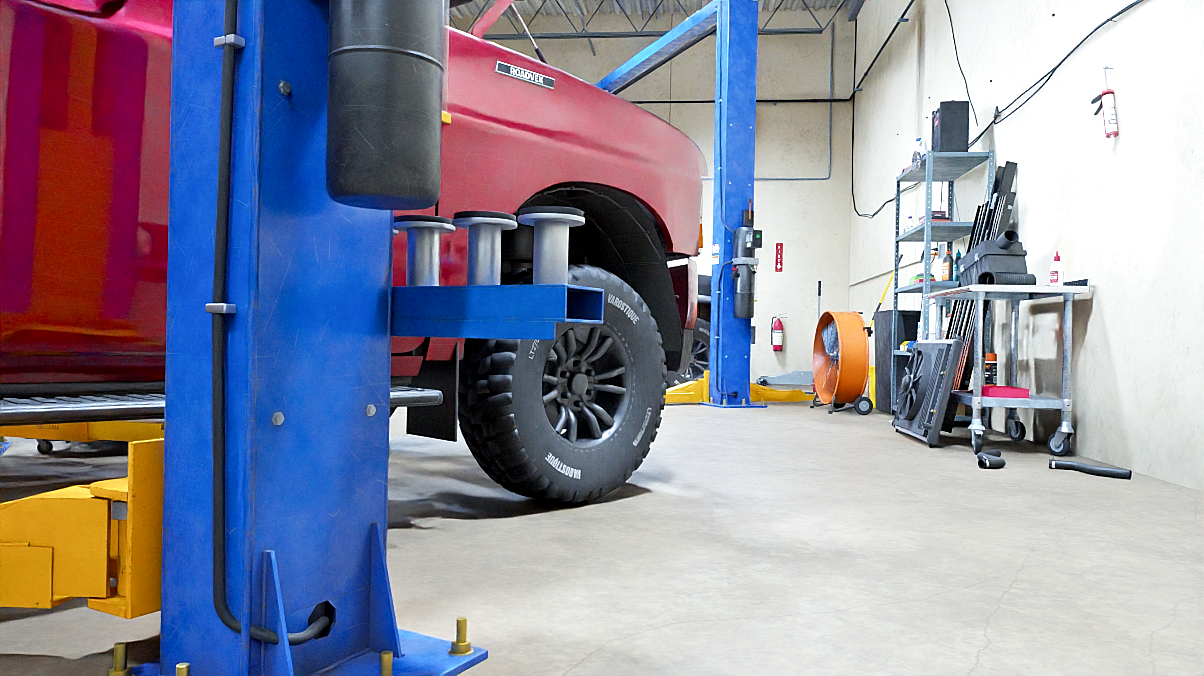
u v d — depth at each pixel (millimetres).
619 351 3051
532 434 2702
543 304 1380
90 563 1382
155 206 1894
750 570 2129
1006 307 5693
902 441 5047
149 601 1364
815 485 3421
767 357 11761
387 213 1513
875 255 9937
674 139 3236
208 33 1316
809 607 1841
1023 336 5386
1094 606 1891
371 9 1252
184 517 1334
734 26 7478
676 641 1616
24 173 1715
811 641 1632
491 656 1521
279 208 1304
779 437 5122
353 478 1452
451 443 4508
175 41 1353
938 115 6128
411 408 2658
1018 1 5595
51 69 1738
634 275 3379
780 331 11608
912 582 2052
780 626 1714
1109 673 1502
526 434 2684
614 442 2997
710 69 11851
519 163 2614
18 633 1585
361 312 1461
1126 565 2257
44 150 1737
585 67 12050
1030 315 5281
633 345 3055
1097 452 4365
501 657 1517
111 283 1846
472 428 2741
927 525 2706
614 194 3094
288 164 1318
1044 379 5048
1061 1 4922
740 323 7532
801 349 11709
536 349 2711
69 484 3099
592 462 2907
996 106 5889
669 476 3570
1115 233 4226
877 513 2881
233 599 1278
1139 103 4021
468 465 3755
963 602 1900
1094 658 1574
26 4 1698
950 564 2229
